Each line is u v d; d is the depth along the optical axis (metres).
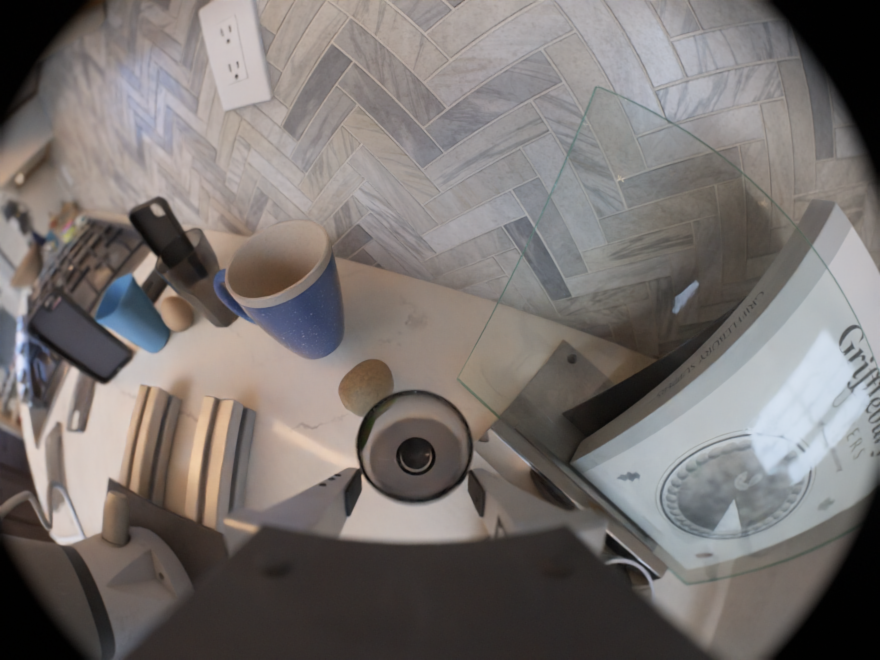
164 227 0.224
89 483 0.142
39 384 0.163
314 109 0.173
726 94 0.056
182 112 0.180
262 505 0.185
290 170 0.236
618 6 0.053
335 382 0.252
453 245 0.259
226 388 0.240
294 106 0.172
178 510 0.165
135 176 0.306
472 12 0.089
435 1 0.086
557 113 0.128
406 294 0.308
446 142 0.175
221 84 0.148
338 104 0.166
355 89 0.152
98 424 0.188
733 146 0.077
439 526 0.188
